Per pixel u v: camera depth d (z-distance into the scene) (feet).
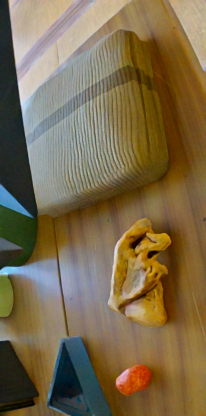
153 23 0.907
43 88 1.114
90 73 0.910
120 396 0.835
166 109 0.844
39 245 1.218
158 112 0.840
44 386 1.107
